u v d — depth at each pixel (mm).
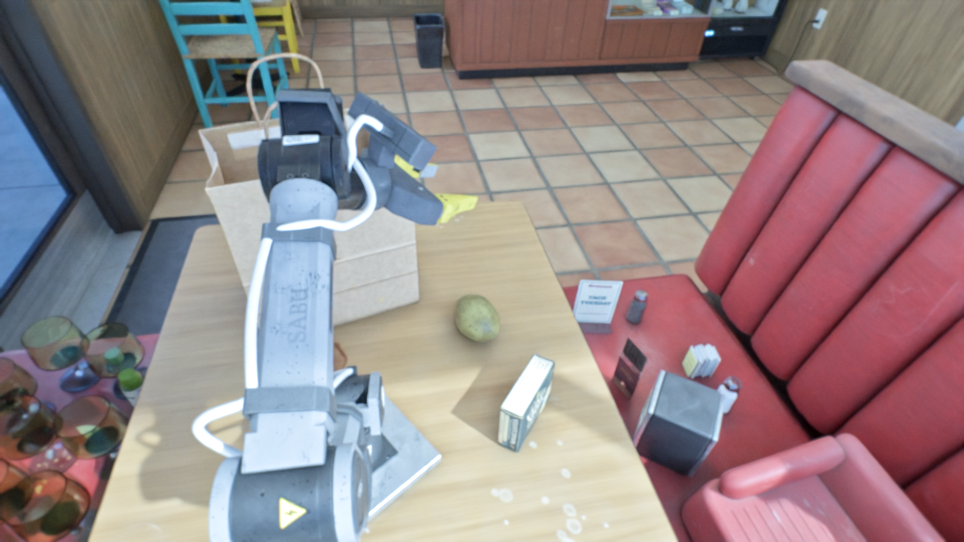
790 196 1103
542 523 649
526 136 3020
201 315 891
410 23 4538
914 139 854
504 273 1000
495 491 678
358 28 4389
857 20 3335
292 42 3476
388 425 725
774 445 1062
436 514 653
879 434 923
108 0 2165
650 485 691
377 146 554
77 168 1987
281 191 413
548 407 777
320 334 360
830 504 867
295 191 411
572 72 3746
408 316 906
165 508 646
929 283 839
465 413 764
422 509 657
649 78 3768
